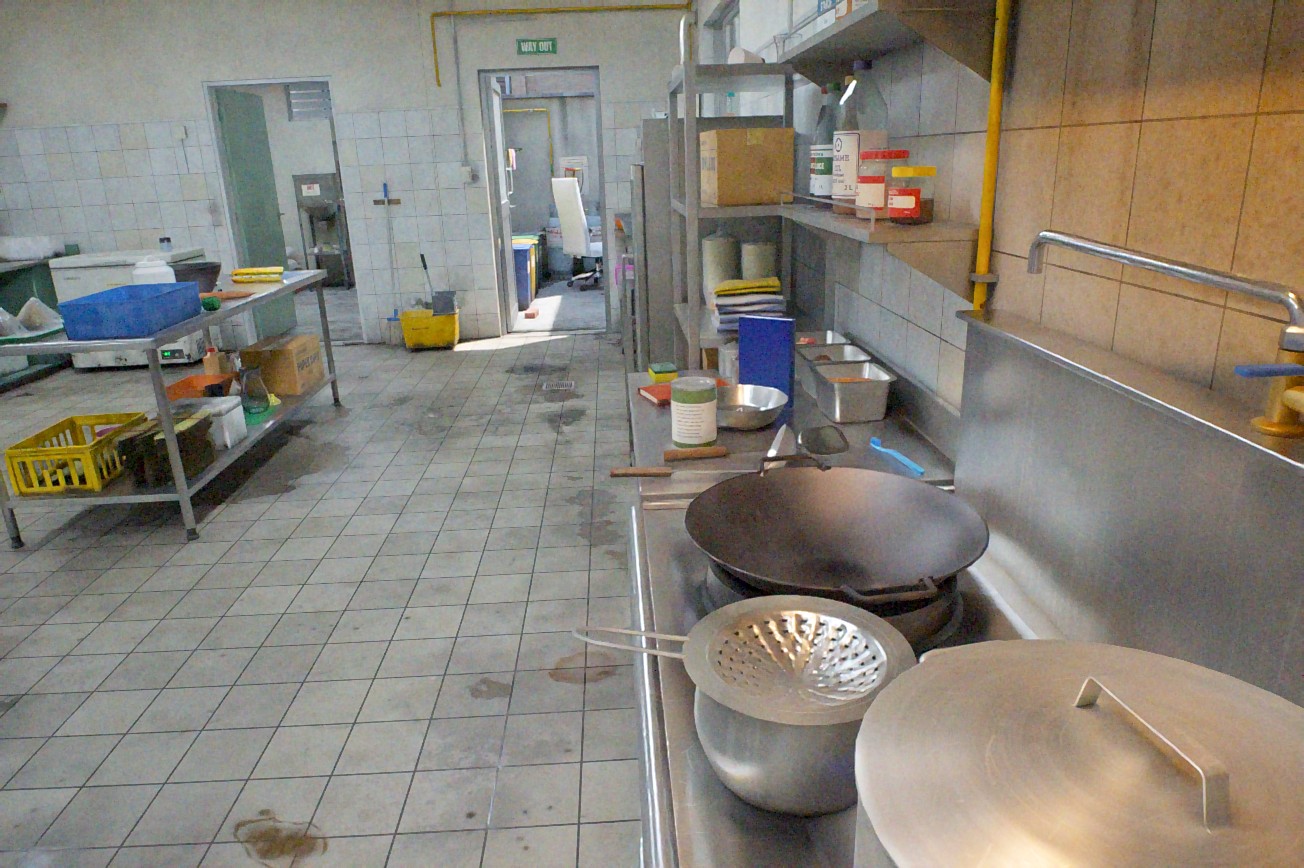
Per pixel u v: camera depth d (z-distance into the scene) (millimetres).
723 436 1800
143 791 1953
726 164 2302
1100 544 1047
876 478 1304
